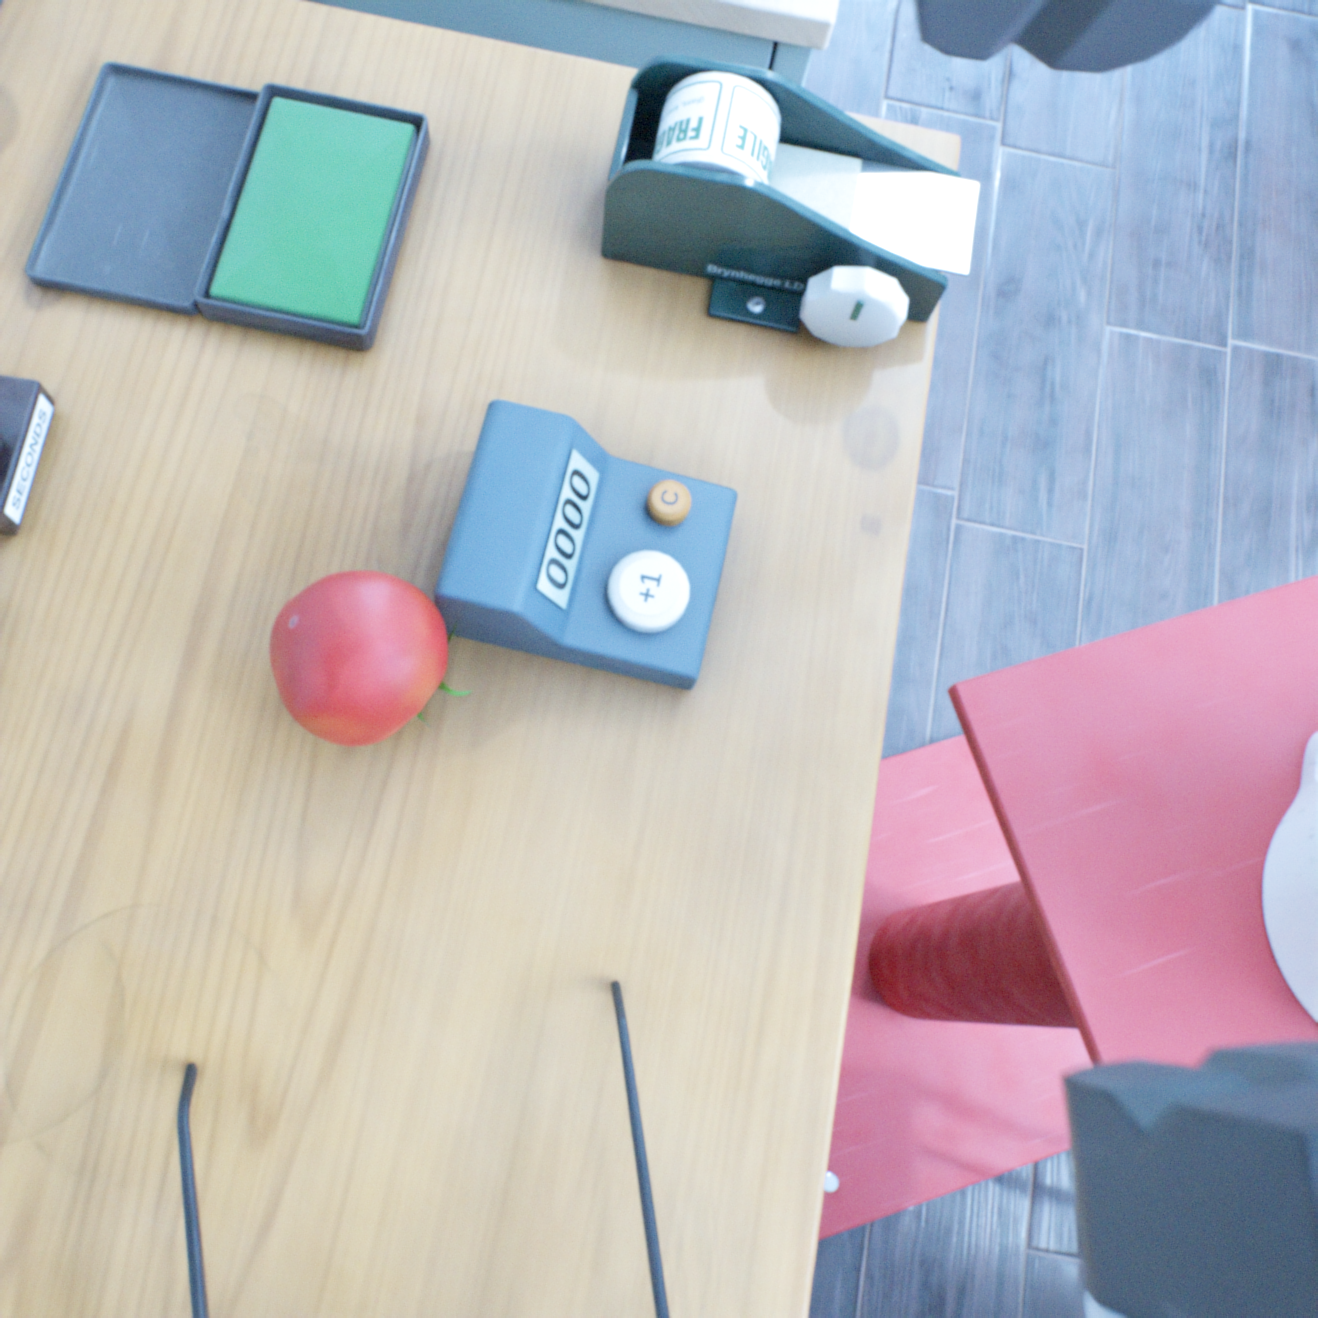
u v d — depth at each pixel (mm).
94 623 469
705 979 447
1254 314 1602
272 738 461
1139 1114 52
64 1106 421
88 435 490
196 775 455
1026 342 1568
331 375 504
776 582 492
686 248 510
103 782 452
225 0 553
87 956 435
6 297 505
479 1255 416
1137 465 1529
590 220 533
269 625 473
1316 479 1540
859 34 1687
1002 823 583
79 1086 423
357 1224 417
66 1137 418
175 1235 412
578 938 448
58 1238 409
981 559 1480
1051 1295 1255
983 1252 1262
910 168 513
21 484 469
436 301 517
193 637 470
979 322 1573
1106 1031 554
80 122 520
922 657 1439
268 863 448
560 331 517
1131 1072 56
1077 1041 1315
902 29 1694
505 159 539
